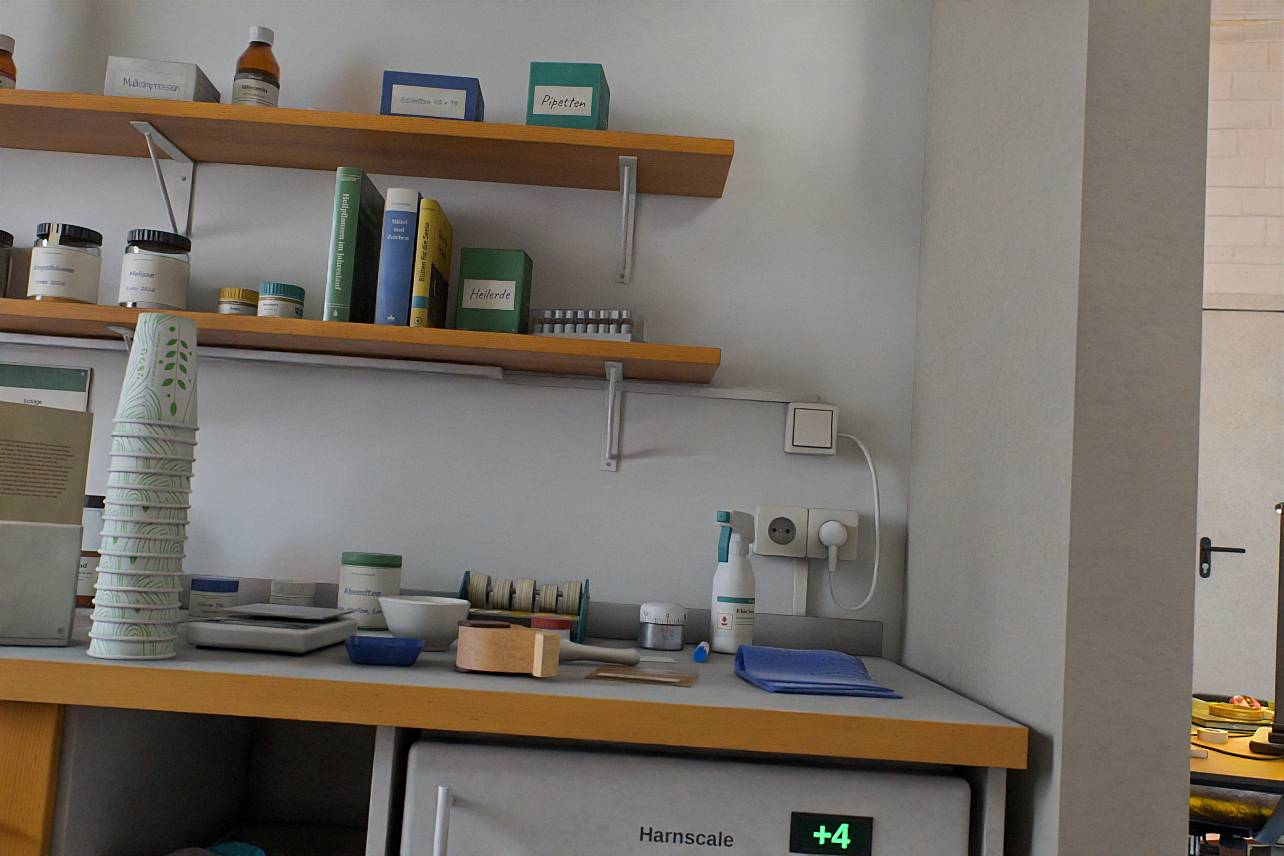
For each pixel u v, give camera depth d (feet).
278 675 3.491
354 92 5.709
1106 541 3.494
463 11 5.751
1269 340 15.600
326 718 3.467
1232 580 15.398
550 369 5.465
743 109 5.725
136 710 4.031
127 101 5.020
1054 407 3.693
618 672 4.039
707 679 4.121
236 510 5.526
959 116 5.099
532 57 5.735
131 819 4.053
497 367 5.383
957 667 4.553
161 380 3.685
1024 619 3.833
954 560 4.698
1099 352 3.544
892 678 4.568
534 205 5.671
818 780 3.605
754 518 5.552
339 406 5.575
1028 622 3.793
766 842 3.586
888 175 5.705
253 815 5.323
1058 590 3.551
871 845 3.584
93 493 5.525
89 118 5.128
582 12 5.758
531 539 5.531
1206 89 3.619
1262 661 15.229
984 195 4.633
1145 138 3.603
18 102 5.014
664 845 3.581
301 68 5.716
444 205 5.666
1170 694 3.457
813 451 5.464
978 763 3.478
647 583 5.519
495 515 5.539
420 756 3.596
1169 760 3.440
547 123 5.209
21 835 3.501
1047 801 3.521
